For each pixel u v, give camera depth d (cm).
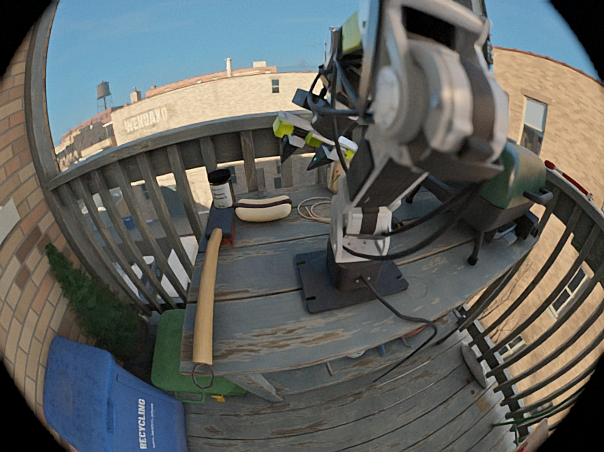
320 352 23.6
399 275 32.8
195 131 49.5
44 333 22.6
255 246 41.9
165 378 43.6
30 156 26.0
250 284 33.7
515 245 36.0
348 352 23.4
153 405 39.8
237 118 51.9
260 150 64.0
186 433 47.4
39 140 27.6
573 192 20.9
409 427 50.2
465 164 7.9
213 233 37.8
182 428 47.2
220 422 57.4
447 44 8.0
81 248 60.2
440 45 8.0
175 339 56.9
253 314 28.8
